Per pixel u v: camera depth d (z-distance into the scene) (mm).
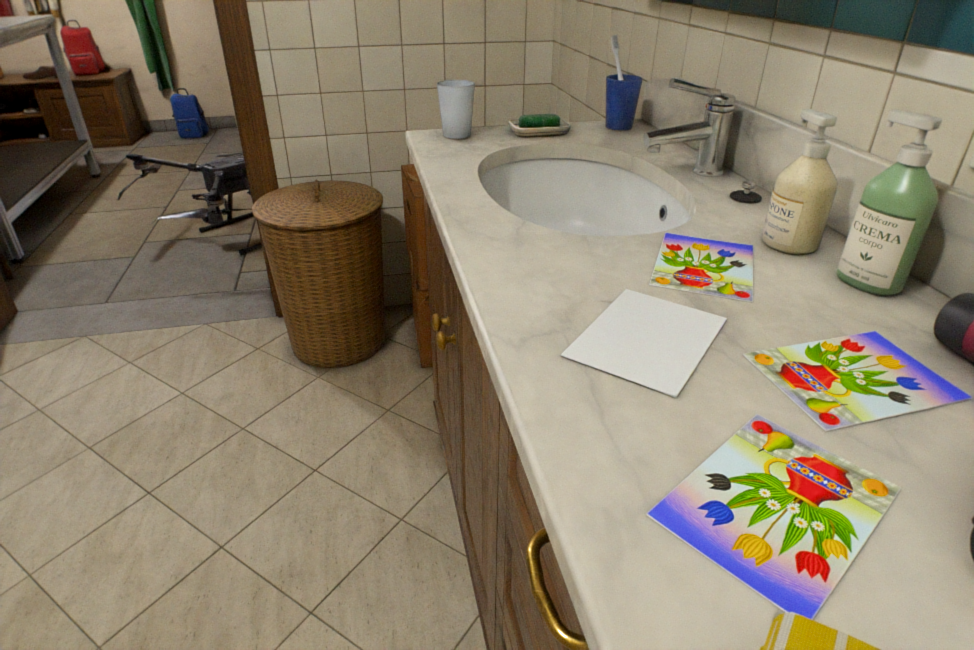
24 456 1669
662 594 370
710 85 1140
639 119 1385
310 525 1476
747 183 934
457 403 1150
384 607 1292
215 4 1745
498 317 646
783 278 723
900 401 524
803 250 772
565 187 1258
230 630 1245
